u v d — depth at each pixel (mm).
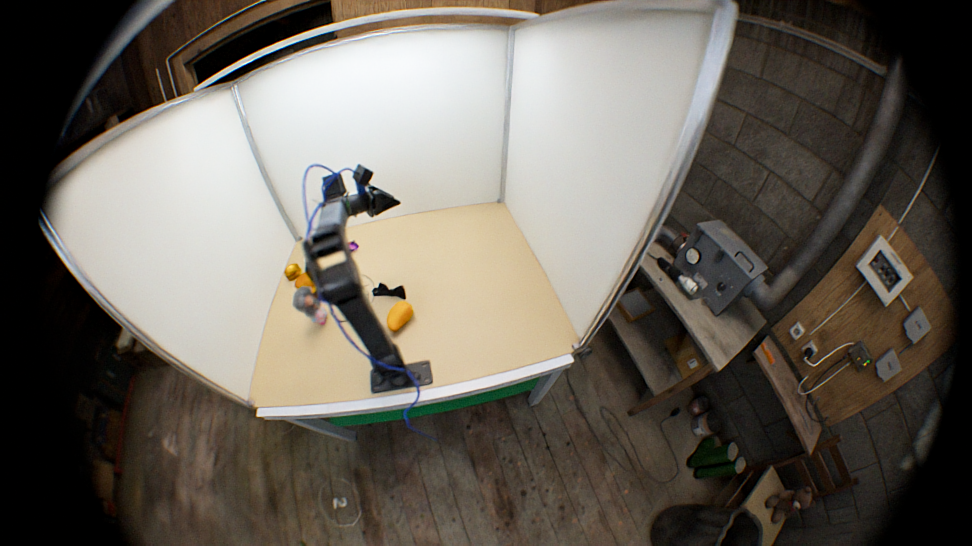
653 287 1652
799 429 457
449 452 1146
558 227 772
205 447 753
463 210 1229
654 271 1001
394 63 661
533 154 824
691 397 1327
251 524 560
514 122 914
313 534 677
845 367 351
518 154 958
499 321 802
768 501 441
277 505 721
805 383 555
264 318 717
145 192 180
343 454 1050
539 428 1258
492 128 987
